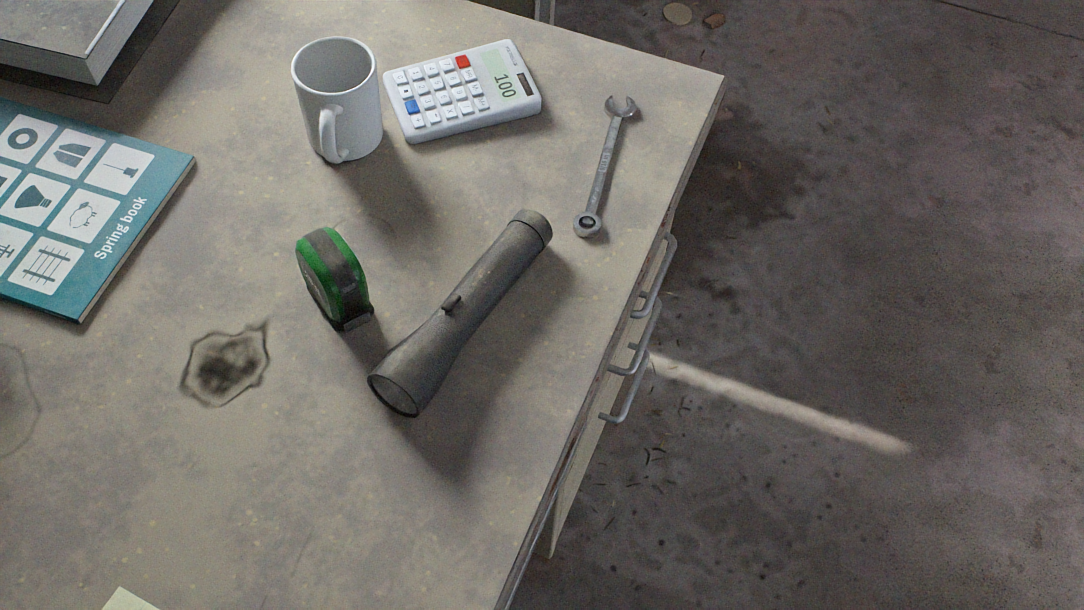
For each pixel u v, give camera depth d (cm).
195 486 86.2
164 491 85.9
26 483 86.1
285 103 108.9
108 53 107.8
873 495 163.2
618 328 95.5
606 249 99.8
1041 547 159.2
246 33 114.3
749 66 212.2
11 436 88.3
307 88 96.9
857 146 201.4
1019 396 173.0
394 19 115.9
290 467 87.3
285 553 83.4
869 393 172.8
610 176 104.6
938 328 179.8
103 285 95.7
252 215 101.1
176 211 101.2
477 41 114.3
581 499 161.9
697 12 220.3
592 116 108.8
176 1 116.4
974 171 198.6
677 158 106.0
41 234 98.3
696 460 165.7
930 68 212.9
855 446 167.6
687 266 185.6
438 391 91.3
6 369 91.7
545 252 99.5
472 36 114.7
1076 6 223.6
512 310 95.9
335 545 83.8
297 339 93.8
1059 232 191.3
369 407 90.4
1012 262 187.5
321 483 86.6
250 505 85.4
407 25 115.4
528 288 97.3
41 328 93.9
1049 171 199.0
